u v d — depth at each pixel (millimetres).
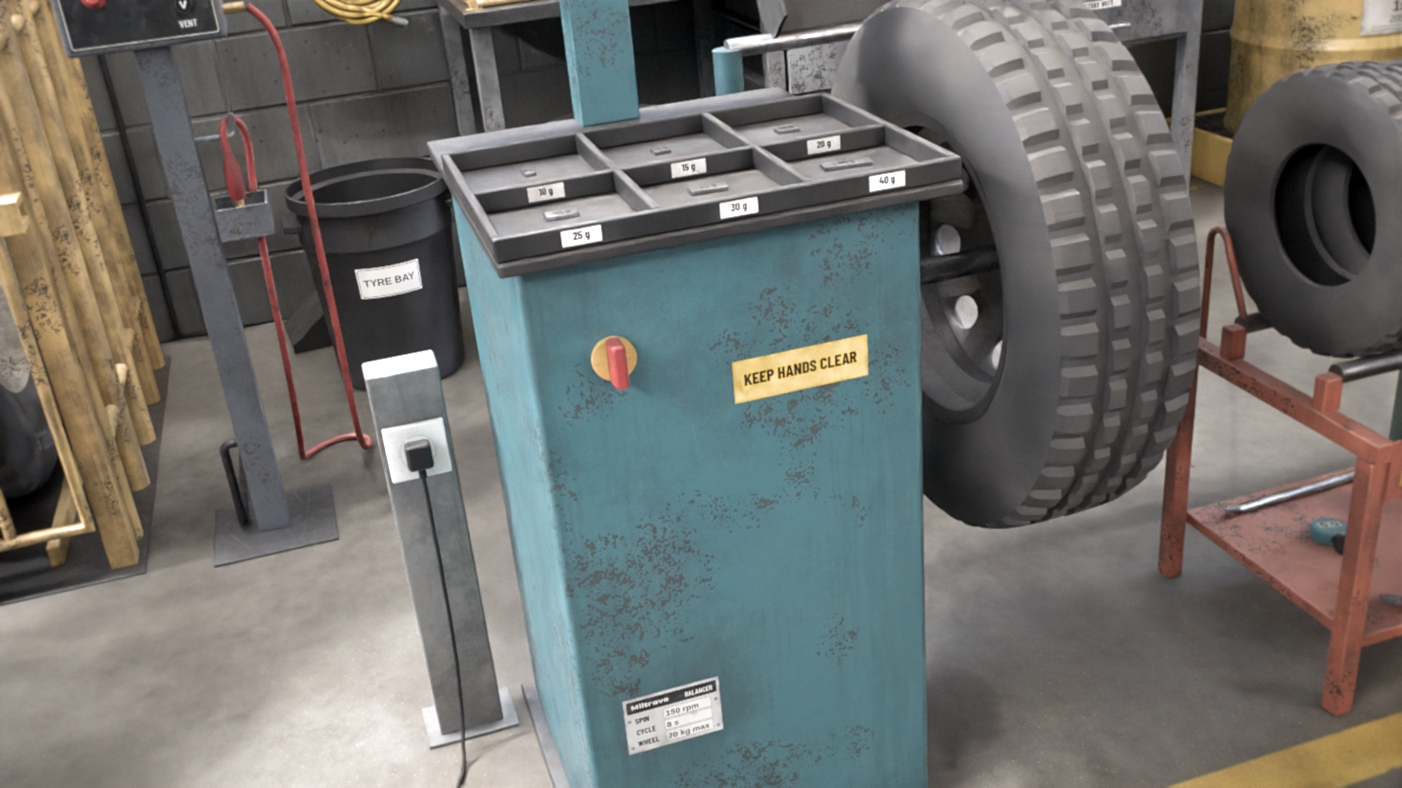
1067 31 1579
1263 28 3927
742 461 1494
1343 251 1985
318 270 3165
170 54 2296
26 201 2317
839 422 1514
